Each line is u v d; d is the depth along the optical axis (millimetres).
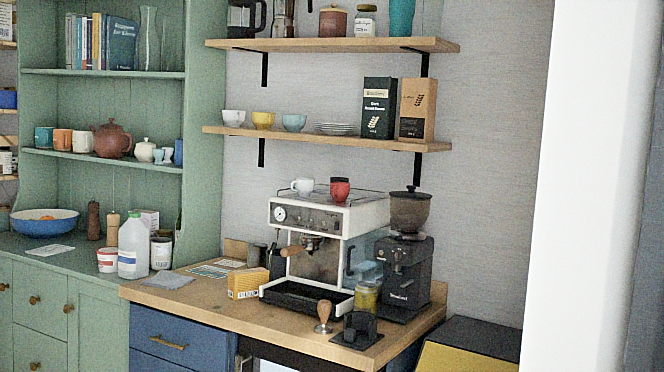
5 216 2886
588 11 720
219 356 1741
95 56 2357
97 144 2367
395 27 1778
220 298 1827
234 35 2068
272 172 2226
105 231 2678
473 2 1796
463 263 1876
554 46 743
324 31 1890
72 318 2167
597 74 720
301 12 2106
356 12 1997
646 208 679
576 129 737
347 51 1979
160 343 1863
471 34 1806
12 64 2993
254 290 1848
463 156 1849
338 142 1830
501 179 1795
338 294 1801
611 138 718
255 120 2038
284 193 2206
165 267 2187
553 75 746
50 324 2238
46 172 2770
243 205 2309
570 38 733
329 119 2083
